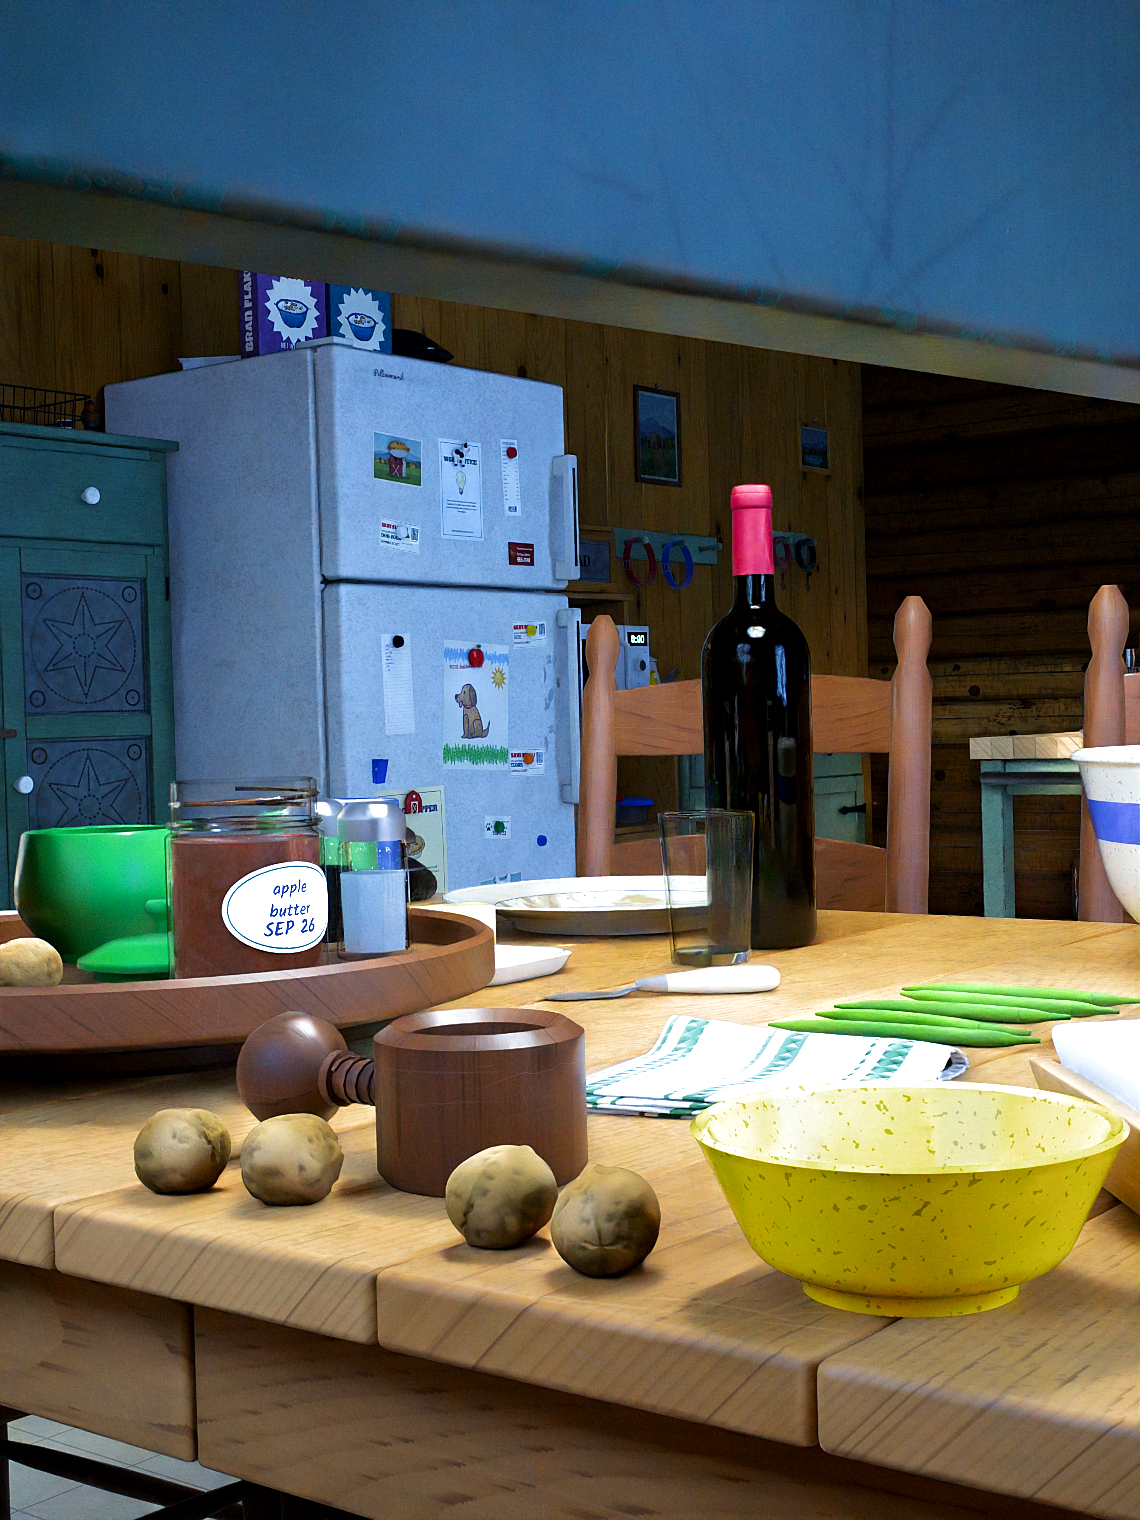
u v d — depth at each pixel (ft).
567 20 0.630
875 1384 1.599
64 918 3.441
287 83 0.559
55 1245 2.234
